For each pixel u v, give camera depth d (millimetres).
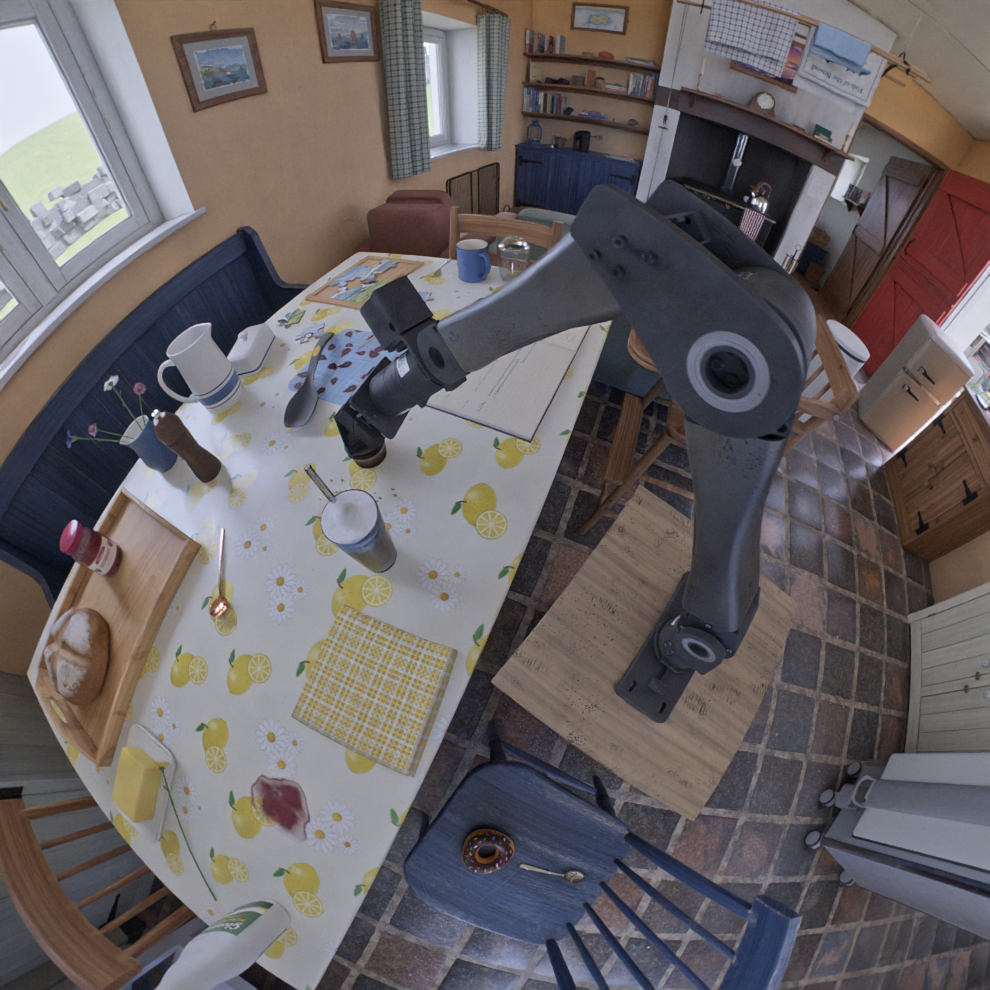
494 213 2314
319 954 192
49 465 518
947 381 1016
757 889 606
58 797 293
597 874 461
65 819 290
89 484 669
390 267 867
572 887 448
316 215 1120
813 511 1369
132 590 414
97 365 581
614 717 353
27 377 394
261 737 344
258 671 386
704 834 768
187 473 537
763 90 988
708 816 801
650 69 1331
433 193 1144
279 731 351
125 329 625
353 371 647
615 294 137
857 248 2005
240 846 261
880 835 389
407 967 531
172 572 415
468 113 1626
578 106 1896
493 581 456
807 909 495
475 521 497
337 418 412
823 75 536
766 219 1715
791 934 124
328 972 477
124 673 328
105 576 420
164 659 376
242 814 286
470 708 1023
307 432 576
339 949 542
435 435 570
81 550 354
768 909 167
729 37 601
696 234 132
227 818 279
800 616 1129
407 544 480
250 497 512
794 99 921
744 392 123
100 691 322
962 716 521
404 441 564
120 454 761
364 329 721
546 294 175
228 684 372
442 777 912
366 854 283
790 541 1295
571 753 950
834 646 1051
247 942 142
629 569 440
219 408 593
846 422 1703
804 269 3006
